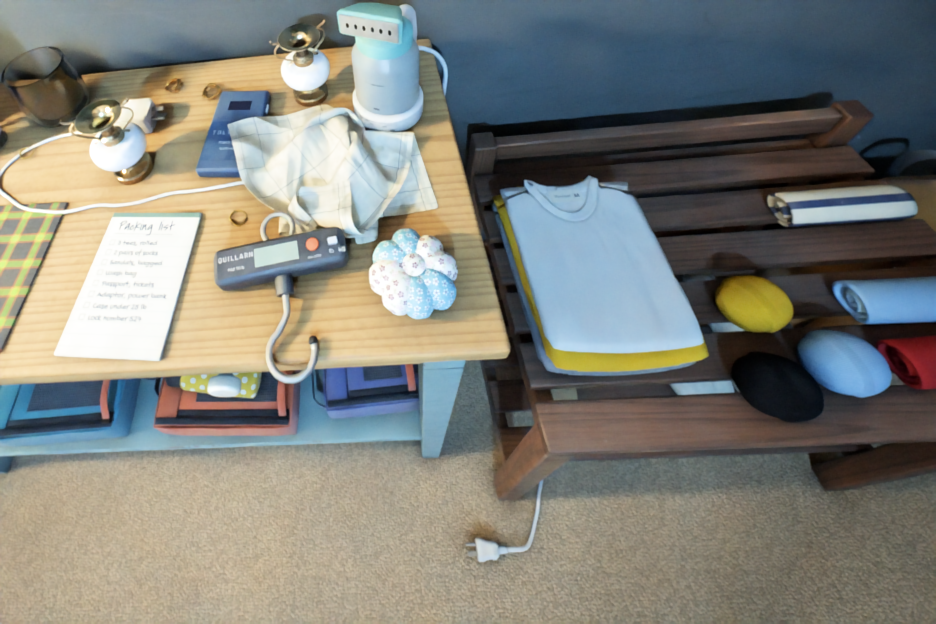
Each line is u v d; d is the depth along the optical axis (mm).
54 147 649
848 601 768
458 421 997
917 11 710
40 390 918
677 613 781
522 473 693
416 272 427
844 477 816
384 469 957
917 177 848
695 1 693
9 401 912
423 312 416
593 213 696
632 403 582
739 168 780
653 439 556
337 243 463
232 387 479
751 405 555
